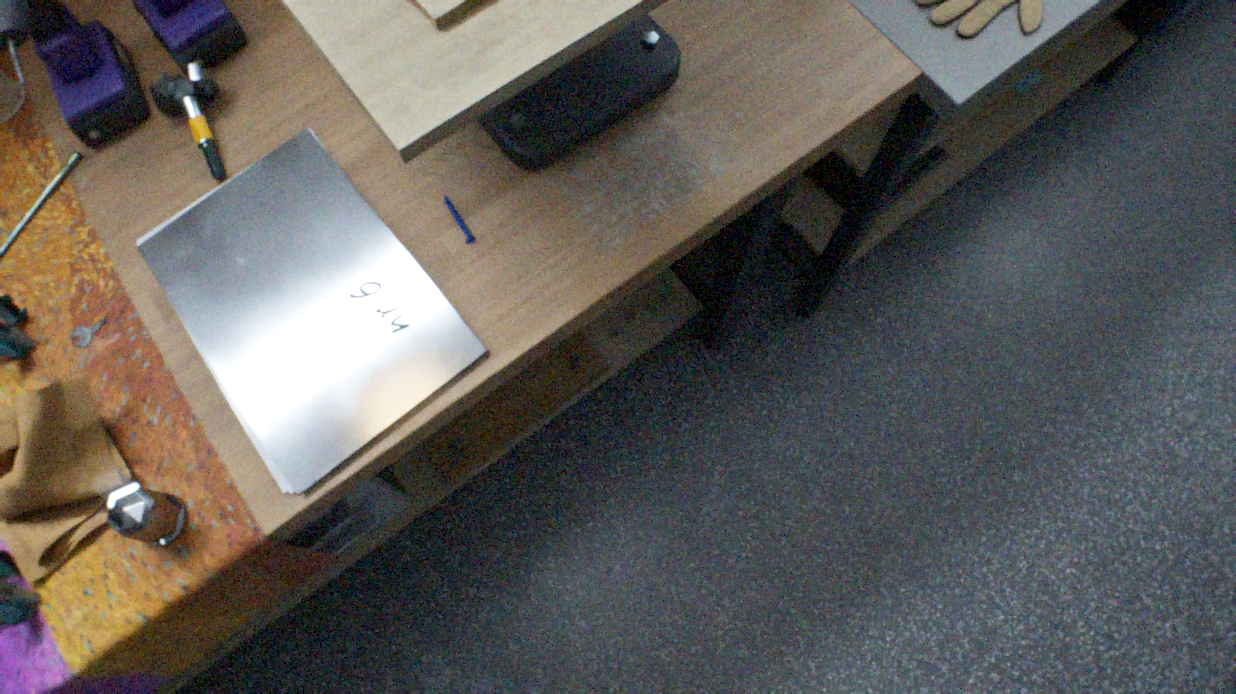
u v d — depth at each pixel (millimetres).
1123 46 1713
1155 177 1803
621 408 1637
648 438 1617
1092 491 1566
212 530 680
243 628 1341
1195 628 1470
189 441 707
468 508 1575
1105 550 1526
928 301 1706
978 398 1634
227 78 838
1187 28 1953
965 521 1552
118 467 682
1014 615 1491
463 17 569
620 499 1577
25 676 637
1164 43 1935
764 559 1536
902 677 1459
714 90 823
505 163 797
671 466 1598
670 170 792
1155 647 1461
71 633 650
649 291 1537
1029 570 1518
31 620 654
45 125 824
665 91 819
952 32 944
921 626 1489
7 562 654
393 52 560
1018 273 1725
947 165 1610
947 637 1481
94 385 725
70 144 815
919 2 952
